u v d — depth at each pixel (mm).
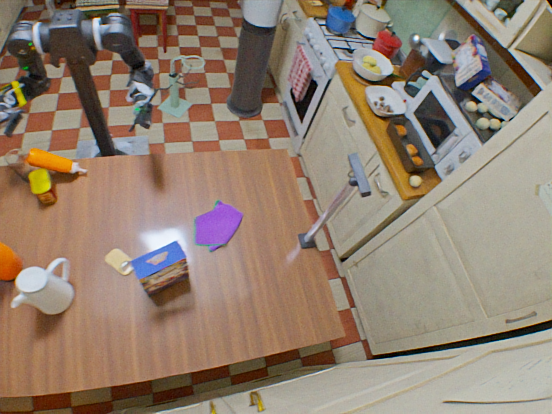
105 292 915
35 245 931
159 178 1153
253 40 1927
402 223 1329
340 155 1757
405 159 1294
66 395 1336
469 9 1083
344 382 648
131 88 983
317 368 1215
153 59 2616
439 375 428
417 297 1283
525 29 900
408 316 1349
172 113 2336
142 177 1139
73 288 898
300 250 1130
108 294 915
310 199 2220
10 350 770
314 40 1815
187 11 3109
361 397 438
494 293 924
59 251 941
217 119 2410
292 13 2127
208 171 1215
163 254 813
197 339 909
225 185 1200
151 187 1127
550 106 691
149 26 2850
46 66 2331
